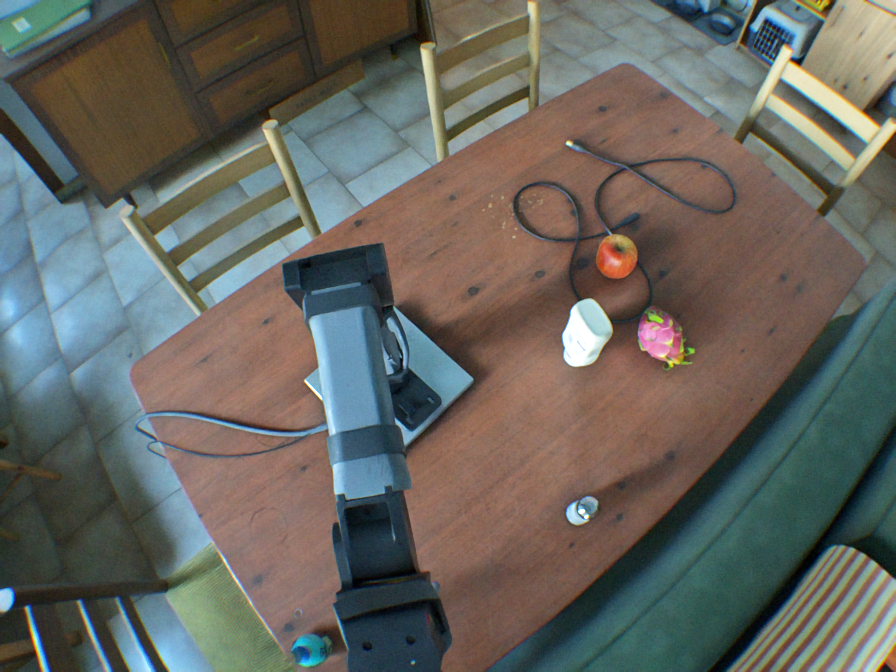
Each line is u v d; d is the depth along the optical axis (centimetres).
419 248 101.3
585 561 75.7
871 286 180.4
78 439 161.1
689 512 94.8
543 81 231.4
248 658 93.8
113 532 146.9
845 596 58.2
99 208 207.7
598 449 83.5
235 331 94.6
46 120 143.0
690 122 116.3
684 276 97.4
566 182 107.9
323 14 189.4
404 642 30.2
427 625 30.6
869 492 75.1
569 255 99.9
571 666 67.3
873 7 174.2
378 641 30.2
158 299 185.3
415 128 218.6
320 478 82.6
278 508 80.4
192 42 162.2
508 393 88.2
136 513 150.1
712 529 75.6
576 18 256.5
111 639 74.4
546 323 93.7
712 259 99.0
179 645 131.8
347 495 39.1
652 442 83.6
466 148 112.6
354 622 30.8
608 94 120.4
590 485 81.0
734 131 217.7
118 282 189.5
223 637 95.7
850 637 55.3
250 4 165.8
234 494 81.4
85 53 136.9
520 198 106.2
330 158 212.5
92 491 152.9
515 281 97.6
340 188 205.0
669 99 120.0
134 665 127.9
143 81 160.0
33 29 127.6
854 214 196.9
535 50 130.0
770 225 102.7
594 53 241.8
